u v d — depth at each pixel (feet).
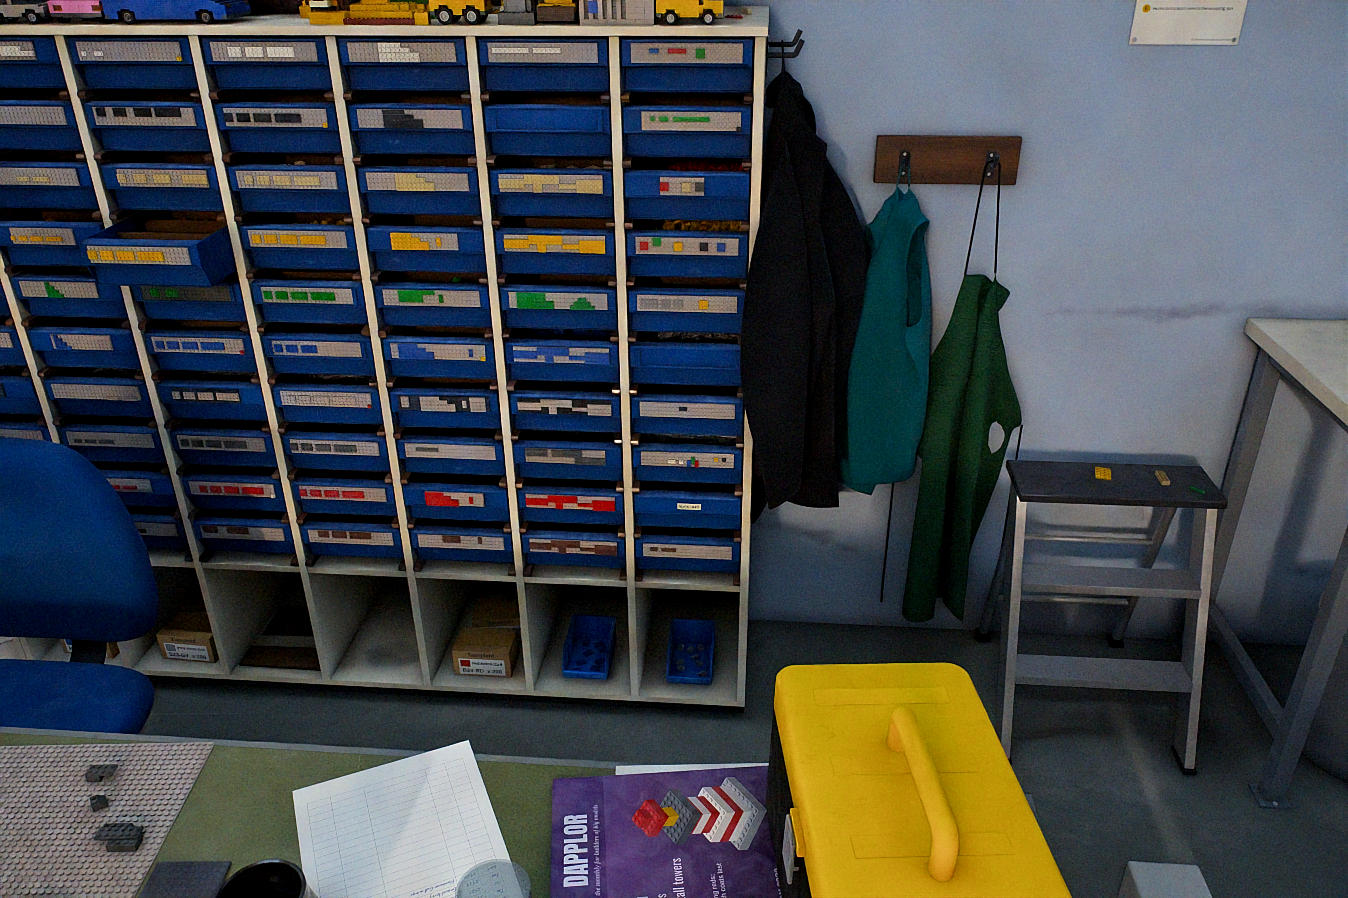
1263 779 7.306
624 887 3.564
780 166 6.168
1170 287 7.528
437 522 7.824
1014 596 7.496
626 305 6.523
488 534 7.424
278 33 5.914
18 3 6.121
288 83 6.143
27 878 3.631
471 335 7.230
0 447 5.893
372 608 9.020
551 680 8.163
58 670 6.358
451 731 7.990
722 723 8.048
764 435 6.753
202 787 4.016
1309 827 7.104
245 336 6.856
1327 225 7.234
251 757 4.156
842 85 7.081
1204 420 7.981
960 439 7.972
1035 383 7.959
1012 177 7.209
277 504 7.544
